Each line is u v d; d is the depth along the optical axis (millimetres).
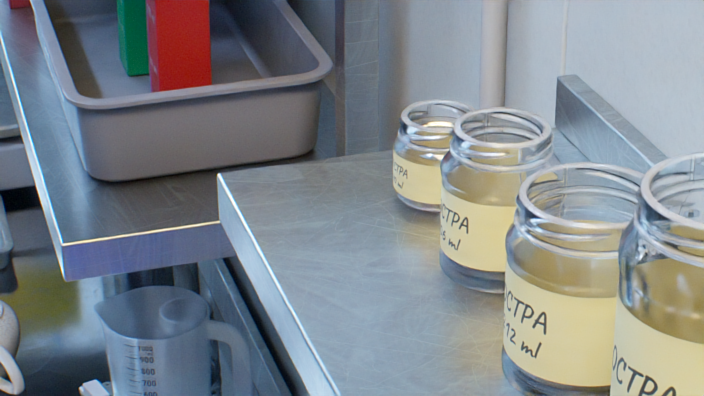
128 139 1165
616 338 570
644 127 846
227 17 1477
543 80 961
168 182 1189
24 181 2129
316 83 1214
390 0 1210
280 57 1327
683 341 541
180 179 1194
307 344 708
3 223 2012
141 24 1334
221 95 1180
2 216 2028
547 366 660
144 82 1340
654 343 547
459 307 740
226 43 1425
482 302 745
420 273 766
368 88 1155
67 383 1756
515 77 1001
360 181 847
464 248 744
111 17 1465
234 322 1835
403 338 714
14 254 2004
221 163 1207
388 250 784
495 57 984
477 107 1069
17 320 1751
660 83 823
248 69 1375
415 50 1171
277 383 1681
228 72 1367
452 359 701
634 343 555
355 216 813
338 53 1150
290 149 1225
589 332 649
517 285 657
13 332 1728
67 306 1902
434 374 690
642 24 832
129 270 1126
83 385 1731
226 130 1195
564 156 887
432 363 697
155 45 1192
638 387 559
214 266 1902
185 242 1135
